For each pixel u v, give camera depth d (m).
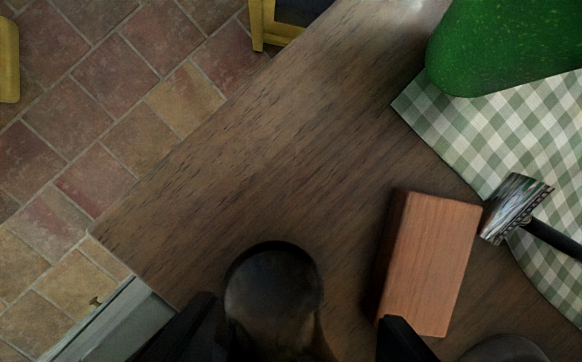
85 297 0.981
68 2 0.847
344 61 0.130
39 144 0.890
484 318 0.164
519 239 0.158
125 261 0.128
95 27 0.867
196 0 0.898
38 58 0.856
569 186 0.159
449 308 0.138
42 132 0.886
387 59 0.133
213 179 0.129
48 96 0.875
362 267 0.147
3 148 0.877
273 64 0.126
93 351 0.136
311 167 0.135
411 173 0.144
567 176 0.157
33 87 0.865
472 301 0.161
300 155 0.134
